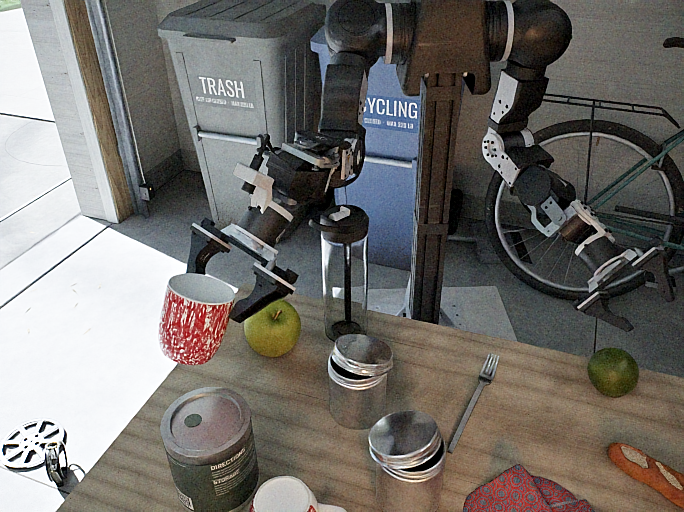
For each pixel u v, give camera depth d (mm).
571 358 1005
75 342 2163
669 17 2121
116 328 2222
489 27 1008
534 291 2360
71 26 2351
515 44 1018
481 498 793
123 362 2076
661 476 789
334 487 813
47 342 2166
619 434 876
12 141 3647
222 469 732
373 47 1011
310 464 843
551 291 2301
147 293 2392
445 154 1158
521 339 2136
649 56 2207
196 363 766
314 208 2921
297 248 2637
